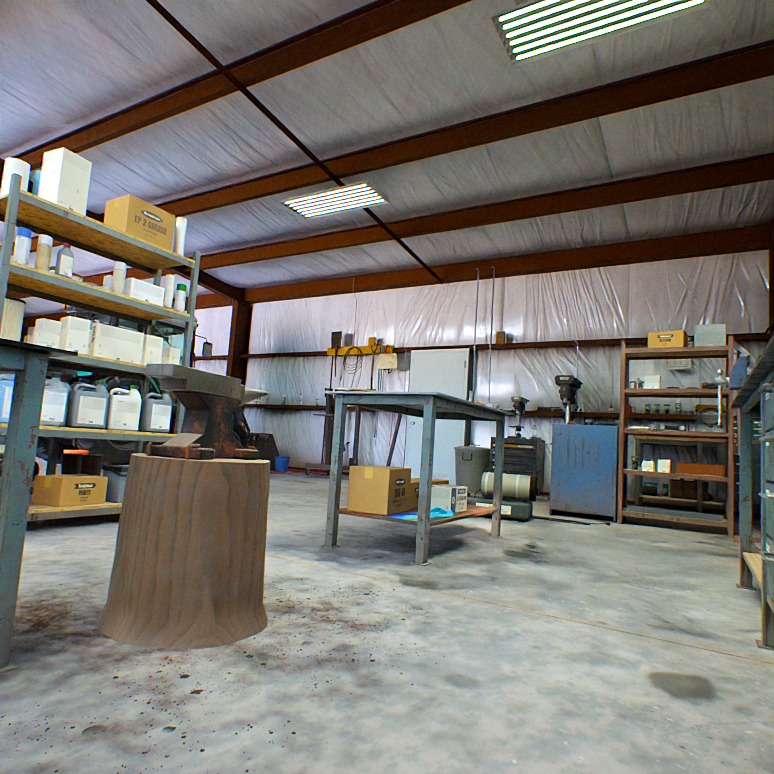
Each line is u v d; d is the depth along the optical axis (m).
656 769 1.005
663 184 5.865
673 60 4.401
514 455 7.324
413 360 8.834
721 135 5.082
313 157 5.840
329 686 1.257
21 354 1.261
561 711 1.209
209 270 10.043
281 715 1.111
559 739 1.089
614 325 7.516
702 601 2.275
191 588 1.454
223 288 10.543
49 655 1.325
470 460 7.554
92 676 1.229
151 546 1.471
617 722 1.175
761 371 1.673
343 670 1.350
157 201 7.766
